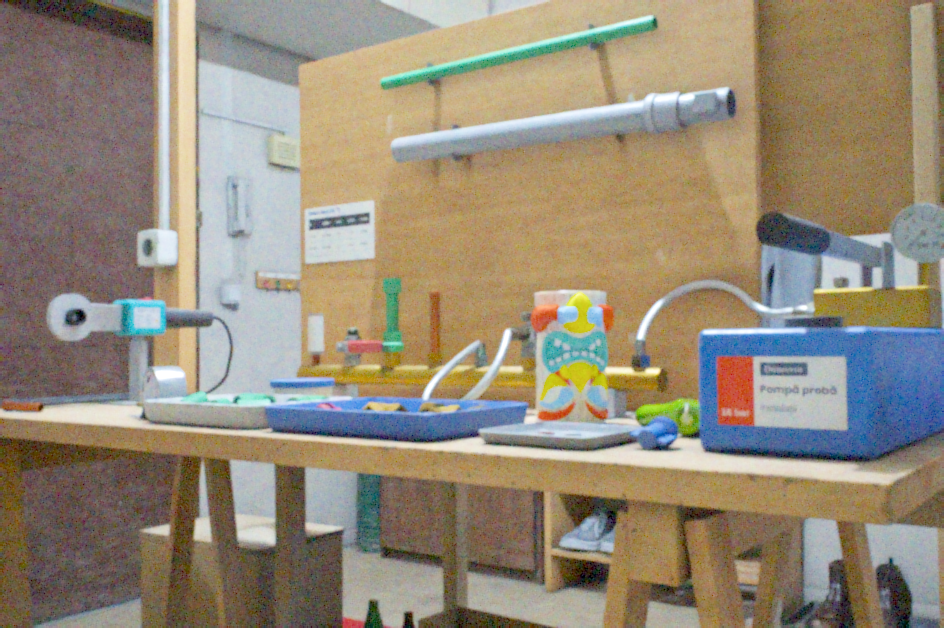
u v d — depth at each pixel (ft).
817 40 4.106
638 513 2.582
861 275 3.528
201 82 11.797
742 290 4.008
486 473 2.806
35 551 9.939
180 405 3.839
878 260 3.487
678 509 2.529
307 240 5.670
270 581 6.292
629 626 2.695
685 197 4.236
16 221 9.854
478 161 4.923
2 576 4.728
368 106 5.392
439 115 5.082
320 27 12.050
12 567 4.775
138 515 10.939
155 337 6.433
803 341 2.599
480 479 2.819
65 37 10.356
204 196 11.793
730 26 4.123
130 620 10.152
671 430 2.857
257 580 6.226
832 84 4.138
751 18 4.068
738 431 2.705
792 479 2.270
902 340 2.795
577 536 10.924
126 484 10.822
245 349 12.263
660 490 2.473
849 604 9.647
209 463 5.846
